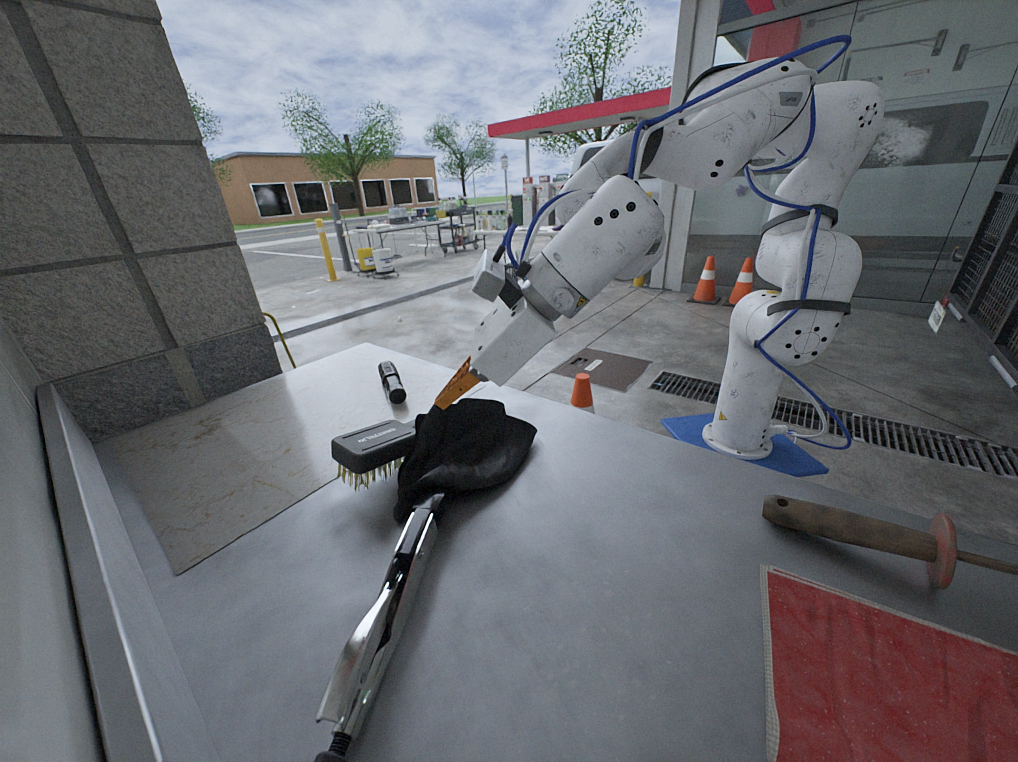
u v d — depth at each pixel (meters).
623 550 0.382
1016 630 0.291
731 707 0.263
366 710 0.266
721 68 0.498
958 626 0.297
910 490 1.540
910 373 2.390
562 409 0.631
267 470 0.535
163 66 0.719
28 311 0.655
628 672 0.286
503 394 0.691
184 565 0.398
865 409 2.076
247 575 0.384
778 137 0.525
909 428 1.920
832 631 0.296
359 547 0.407
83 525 0.297
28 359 0.654
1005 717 0.242
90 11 0.638
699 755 0.242
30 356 0.669
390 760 0.250
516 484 0.478
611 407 2.269
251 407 0.708
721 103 0.431
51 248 0.663
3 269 0.630
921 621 0.296
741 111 0.420
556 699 0.274
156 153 0.738
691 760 0.240
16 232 0.627
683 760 0.240
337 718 0.235
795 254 0.538
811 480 1.628
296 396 0.737
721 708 0.263
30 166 0.623
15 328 0.649
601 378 2.614
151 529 0.449
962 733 0.237
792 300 0.544
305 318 4.503
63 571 0.263
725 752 0.242
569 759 0.244
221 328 0.890
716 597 0.333
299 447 0.581
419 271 6.802
